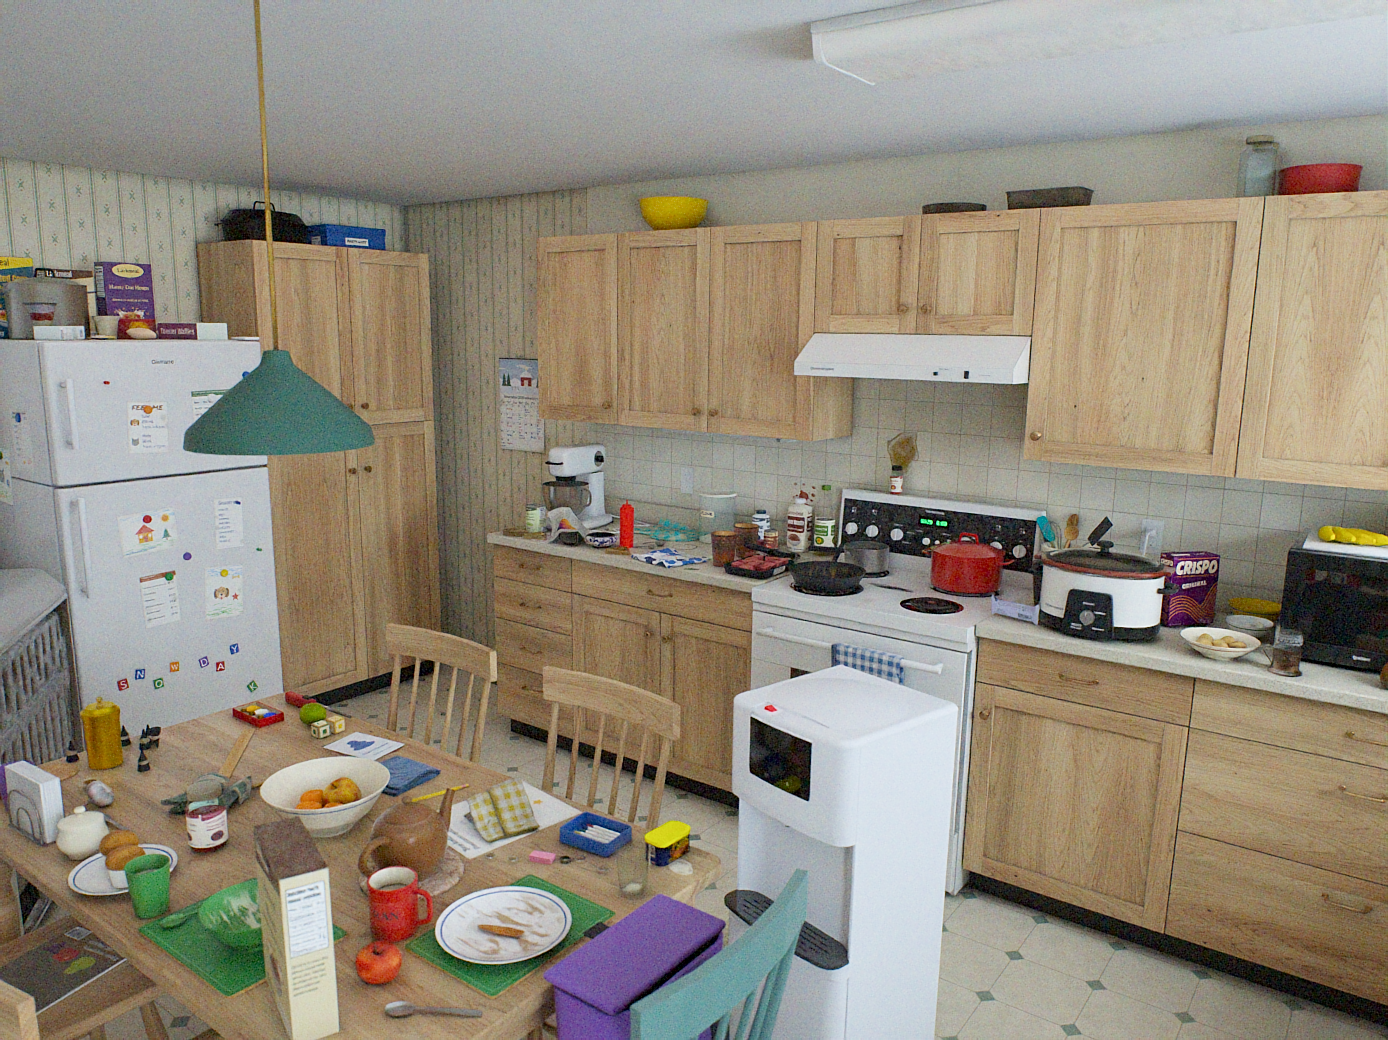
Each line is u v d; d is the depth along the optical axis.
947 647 3.020
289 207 4.683
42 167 3.841
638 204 4.297
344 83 2.593
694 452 4.309
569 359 4.242
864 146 3.389
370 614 4.794
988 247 3.133
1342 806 2.518
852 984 1.941
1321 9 1.658
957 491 3.634
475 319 4.995
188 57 2.344
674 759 3.835
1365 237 2.553
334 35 2.164
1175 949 2.892
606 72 2.461
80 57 2.342
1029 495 3.481
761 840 2.129
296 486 4.405
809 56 2.293
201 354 3.645
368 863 1.896
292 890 1.378
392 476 4.808
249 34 2.158
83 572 3.410
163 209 4.227
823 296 3.488
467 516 5.245
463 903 1.743
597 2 1.933
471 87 2.628
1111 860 2.900
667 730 2.302
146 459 3.534
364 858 1.749
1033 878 3.042
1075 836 2.953
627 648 3.906
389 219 5.129
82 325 3.609
